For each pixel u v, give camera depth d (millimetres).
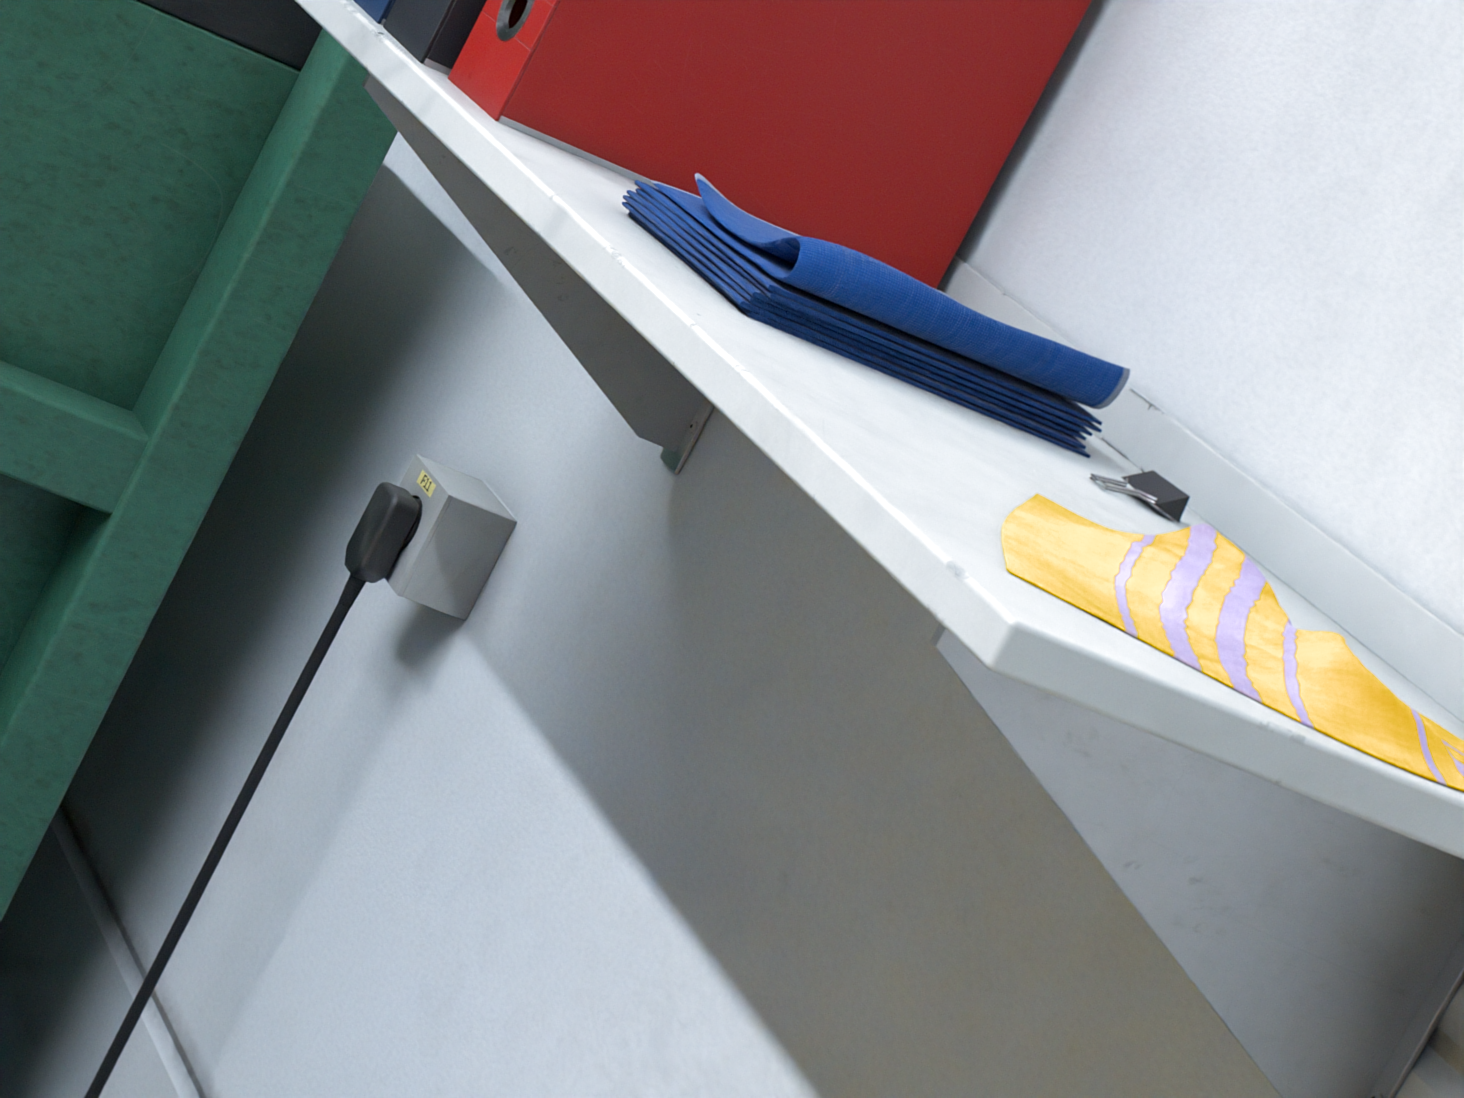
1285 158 2063
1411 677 1826
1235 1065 1844
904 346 1977
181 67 2748
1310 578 1914
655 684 2433
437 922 2569
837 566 2299
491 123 2166
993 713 1647
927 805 2134
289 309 2755
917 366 1982
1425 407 1894
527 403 2725
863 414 1825
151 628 3166
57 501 2827
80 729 2816
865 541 1647
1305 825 1702
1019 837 2051
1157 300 2116
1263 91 2102
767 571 2366
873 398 1882
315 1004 2679
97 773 3156
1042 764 1661
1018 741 1655
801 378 1840
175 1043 2848
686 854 2331
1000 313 2235
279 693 2909
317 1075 2639
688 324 1850
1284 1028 1732
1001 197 2289
